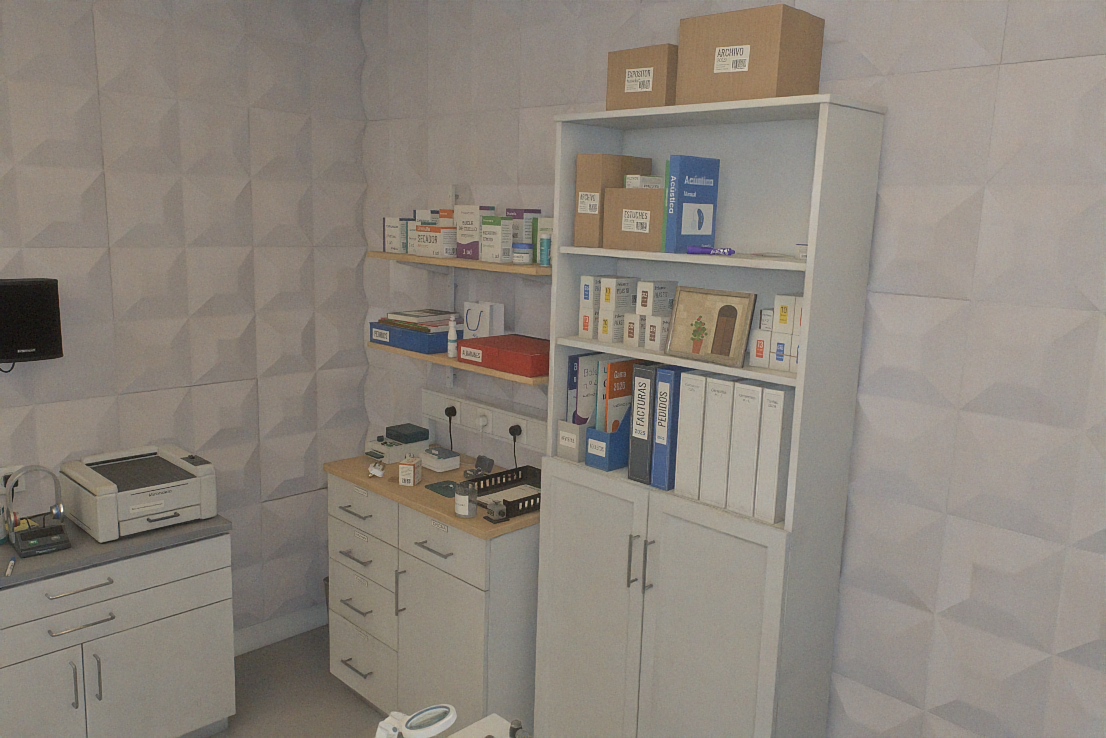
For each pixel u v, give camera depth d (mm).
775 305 2052
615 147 2533
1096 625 1822
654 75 2154
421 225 2884
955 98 1909
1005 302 1907
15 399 2781
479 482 2791
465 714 2651
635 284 2440
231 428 3276
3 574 2397
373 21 3381
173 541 2694
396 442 3143
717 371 2102
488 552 2510
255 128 3198
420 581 2748
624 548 2350
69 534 2686
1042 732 1951
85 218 2824
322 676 3350
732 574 2109
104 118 2847
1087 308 1799
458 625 2629
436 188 3251
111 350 2964
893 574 2116
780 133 2194
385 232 3065
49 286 2678
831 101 1823
